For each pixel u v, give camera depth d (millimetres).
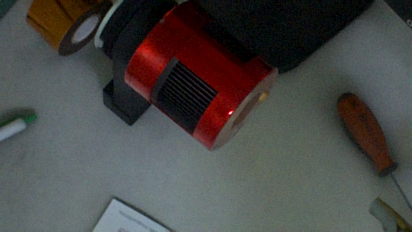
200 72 773
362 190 923
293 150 929
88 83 928
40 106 916
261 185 914
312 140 934
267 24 953
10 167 894
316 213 912
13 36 934
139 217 888
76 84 926
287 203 912
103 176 901
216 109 771
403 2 857
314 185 920
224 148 922
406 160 938
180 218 896
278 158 924
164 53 777
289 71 953
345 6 969
